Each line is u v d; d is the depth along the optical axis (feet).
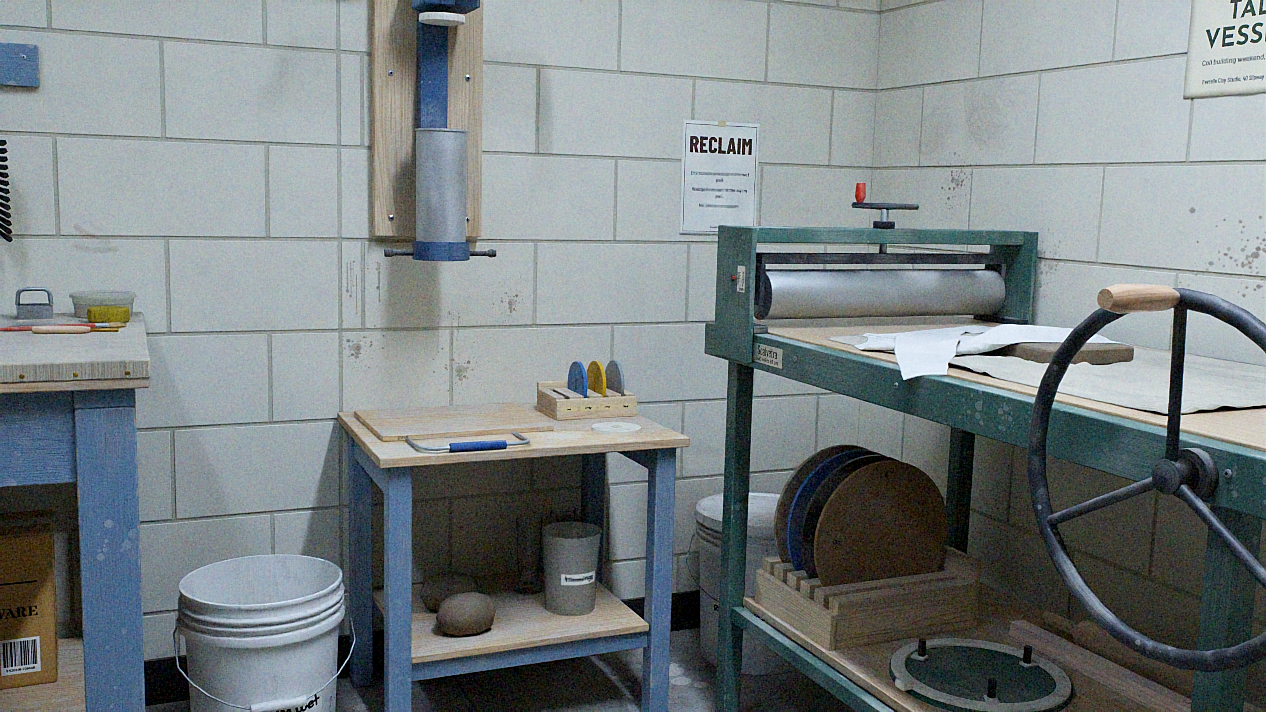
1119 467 4.606
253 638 6.838
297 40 7.968
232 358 8.073
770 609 7.636
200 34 7.715
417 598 8.396
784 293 7.382
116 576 5.842
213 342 8.008
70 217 7.546
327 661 7.231
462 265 8.652
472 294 8.713
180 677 8.187
